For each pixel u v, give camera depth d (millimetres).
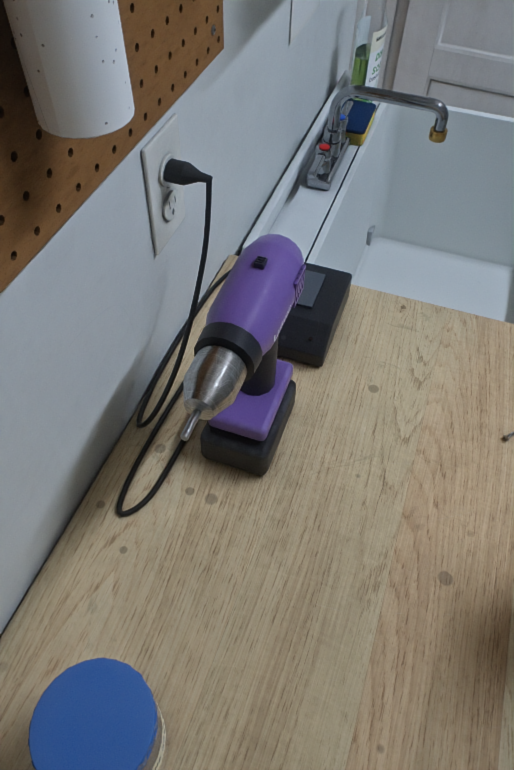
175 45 491
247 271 502
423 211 1363
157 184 571
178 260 686
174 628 527
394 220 1402
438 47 2013
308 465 633
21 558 528
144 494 608
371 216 1391
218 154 714
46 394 493
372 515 599
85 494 619
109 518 591
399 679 506
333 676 506
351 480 623
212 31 548
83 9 279
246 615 536
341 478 625
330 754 471
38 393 481
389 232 1427
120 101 320
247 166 831
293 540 581
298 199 997
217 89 659
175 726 480
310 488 616
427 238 1406
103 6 286
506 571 567
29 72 303
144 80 459
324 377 708
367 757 470
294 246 537
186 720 483
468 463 639
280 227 949
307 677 505
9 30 315
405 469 633
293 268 522
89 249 496
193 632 526
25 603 538
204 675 504
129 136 463
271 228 947
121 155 457
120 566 561
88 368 550
